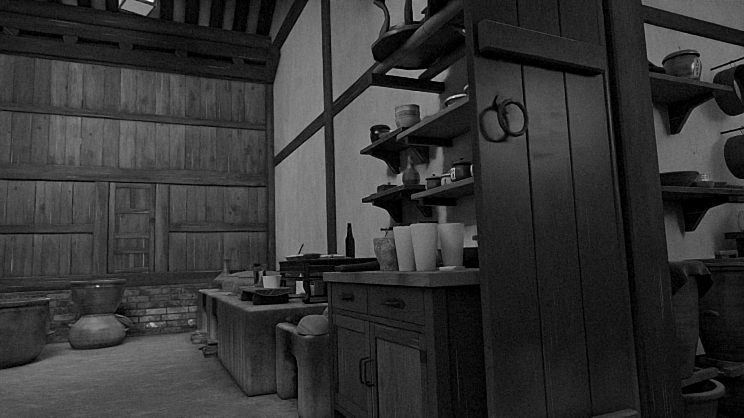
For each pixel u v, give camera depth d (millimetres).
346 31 3614
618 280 1395
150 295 5086
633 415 1309
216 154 5592
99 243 4981
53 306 4730
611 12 1518
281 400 2399
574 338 1297
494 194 1238
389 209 2735
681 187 2029
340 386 1929
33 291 4748
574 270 1326
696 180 2348
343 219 3619
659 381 1409
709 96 2246
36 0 5004
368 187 3206
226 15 5782
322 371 2066
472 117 1259
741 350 1932
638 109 1511
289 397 2415
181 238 5333
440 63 2201
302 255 2891
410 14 1968
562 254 1313
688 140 2489
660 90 2207
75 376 3138
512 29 1282
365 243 3239
